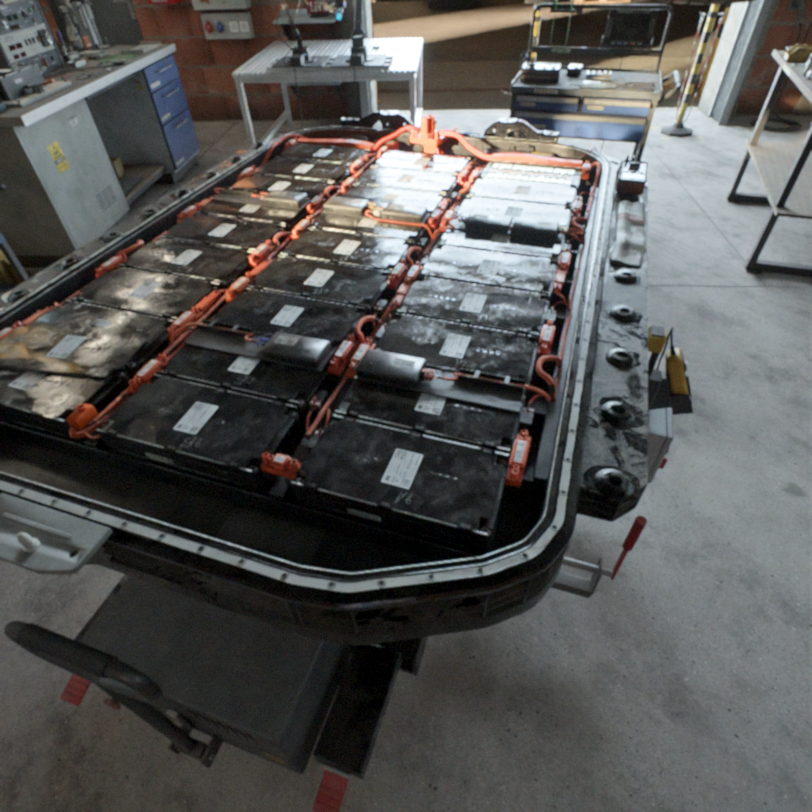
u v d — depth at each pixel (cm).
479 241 148.4
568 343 120.4
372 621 76.7
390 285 134.6
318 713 123.5
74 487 101.8
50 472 104.8
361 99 500.9
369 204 163.6
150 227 162.6
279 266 141.0
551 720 137.6
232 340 116.1
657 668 146.2
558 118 290.2
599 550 173.4
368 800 126.3
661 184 396.8
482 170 195.6
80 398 104.0
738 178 360.1
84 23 395.5
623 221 157.3
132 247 150.1
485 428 94.9
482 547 81.7
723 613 157.0
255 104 538.5
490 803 125.2
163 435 95.9
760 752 131.2
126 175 398.0
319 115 541.8
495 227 150.2
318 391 107.4
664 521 180.9
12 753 135.6
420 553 88.0
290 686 109.1
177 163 416.8
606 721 137.1
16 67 288.1
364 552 89.6
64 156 304.4
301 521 94.3
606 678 144.7
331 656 124.1
